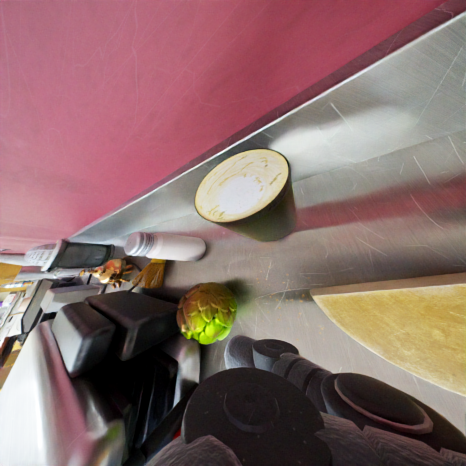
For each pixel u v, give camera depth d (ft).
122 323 0.466
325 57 0.258
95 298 0.725
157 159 0.502
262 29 0.226
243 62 0.263
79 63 0.259
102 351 0.407
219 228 0.721
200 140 0.428
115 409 0.291
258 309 0.476
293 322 0.409
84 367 0.370
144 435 0.372
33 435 0.277
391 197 0.385
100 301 0.673
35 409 0.316
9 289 9.381
